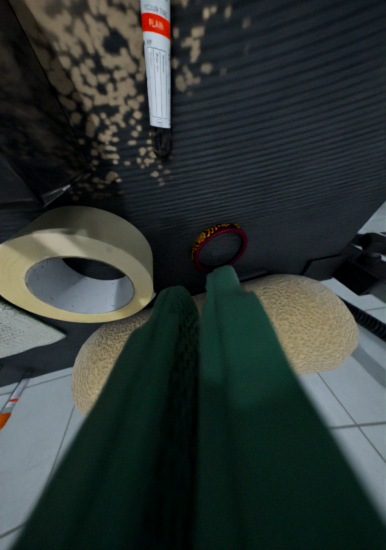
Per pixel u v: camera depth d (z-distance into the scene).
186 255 0.194
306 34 0.100
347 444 0.312
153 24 0.080
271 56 0.102
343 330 0.159
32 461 0.349
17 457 0.358
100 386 0.165
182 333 0.055
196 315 0.076
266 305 0.171
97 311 0.166
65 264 0.172
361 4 0.100
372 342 0.418
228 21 0.092
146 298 0.162
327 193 0.169
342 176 0.159
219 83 0.104
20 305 0.139
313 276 0.265
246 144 0.126
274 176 0.146
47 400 0.414
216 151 0.125
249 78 0.105
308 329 0.156
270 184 0.151
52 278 0.152
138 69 0.095
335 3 0.097
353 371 0.381
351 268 0.242
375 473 0.294
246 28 0.094
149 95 0.094
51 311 0.151
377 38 0.108
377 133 0.141
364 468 0.297
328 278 0.276
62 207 0.133
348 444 0.312
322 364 0.162
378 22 0.105
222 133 0.119
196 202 0.150
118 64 0.094
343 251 0.260
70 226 0.109
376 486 0.287
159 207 0.147
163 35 0.082
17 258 0.108
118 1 0.084
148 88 0.093
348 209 0.188
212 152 0.125
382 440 0.315
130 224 0.152
